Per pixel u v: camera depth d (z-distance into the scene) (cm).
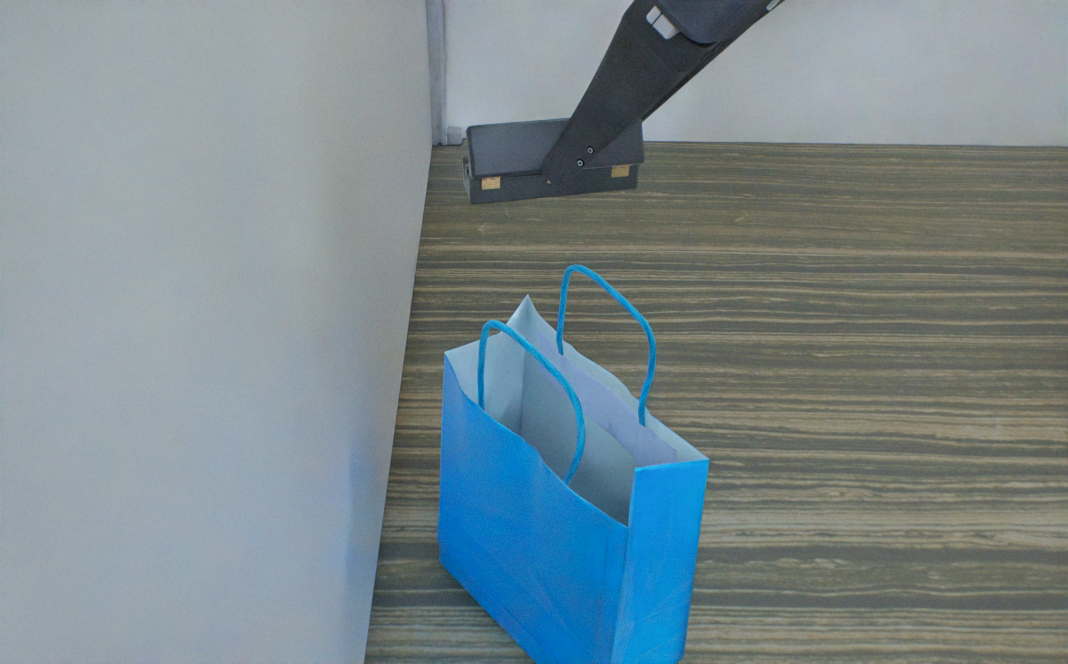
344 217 55.1
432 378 87.8
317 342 47.4
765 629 67.6
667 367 89.5
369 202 65.3
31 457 18.6
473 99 120.8
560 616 58.6
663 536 54.8
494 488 58.0
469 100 120.8
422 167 108.1
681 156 121.6
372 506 68.6
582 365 58.0
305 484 44.8
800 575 71.3
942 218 111.0
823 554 72.8
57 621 19.7
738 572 71.4
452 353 57.8
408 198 92.4
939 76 118.8
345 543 56.7
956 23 114.3
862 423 84.1
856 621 68.2
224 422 31.5
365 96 62.9
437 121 121.1
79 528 20.7
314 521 47.1
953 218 111.0
